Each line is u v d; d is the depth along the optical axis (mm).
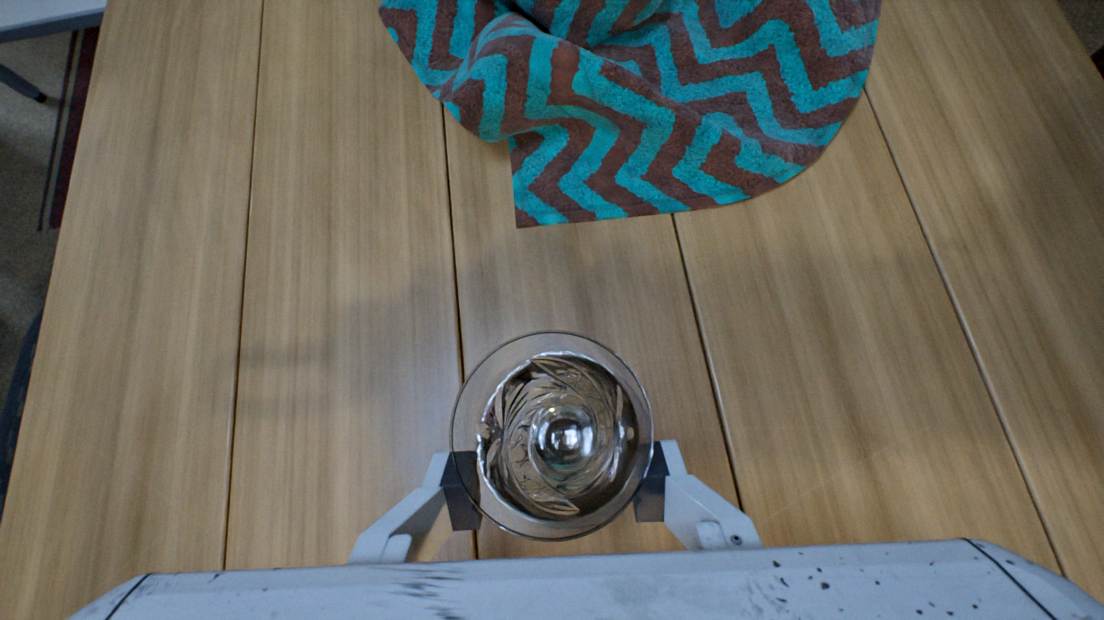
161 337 302
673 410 261
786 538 238
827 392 256
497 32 275
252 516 264
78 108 1376
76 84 1405
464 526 141
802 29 293
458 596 94
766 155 278
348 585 97
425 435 269
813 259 279
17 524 275
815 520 239
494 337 282
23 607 261
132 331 305
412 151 326
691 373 266
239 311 303
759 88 310
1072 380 247
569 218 296
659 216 295
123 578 261
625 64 323
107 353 302
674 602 90
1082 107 291
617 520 247
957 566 93
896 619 85
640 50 328
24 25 1183
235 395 288
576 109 289
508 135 303
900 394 253
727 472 249
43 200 1293
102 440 285
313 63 357
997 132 292
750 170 281
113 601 98
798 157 287
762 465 249
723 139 271
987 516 233
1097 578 222
